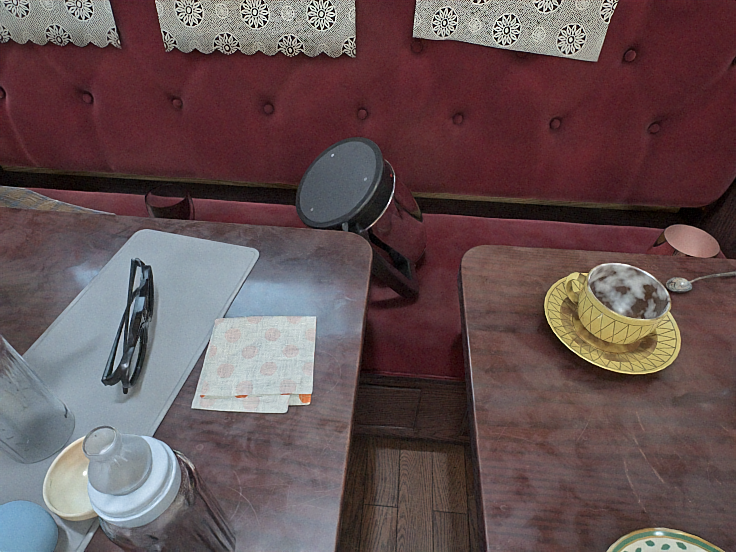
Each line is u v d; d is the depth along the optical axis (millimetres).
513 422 457
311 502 403
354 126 955
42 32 885
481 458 432
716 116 886
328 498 405
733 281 597
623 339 486
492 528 390
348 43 855
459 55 852
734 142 914
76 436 440
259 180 1063
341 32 838
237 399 468
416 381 822
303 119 948
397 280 773
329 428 450
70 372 488
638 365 487
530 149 952
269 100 945
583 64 846
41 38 892
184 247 625
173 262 605
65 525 386
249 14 840
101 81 938
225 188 1202
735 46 815
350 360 505
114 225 657
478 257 622
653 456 435
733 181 1027
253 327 525
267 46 863
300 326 529
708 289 586
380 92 908
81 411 457
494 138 941
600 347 514
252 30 849
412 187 1035
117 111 973
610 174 974
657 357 494
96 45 899
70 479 399
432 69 875
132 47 895
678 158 941
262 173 1039
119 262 603
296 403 467
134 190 1190
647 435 450
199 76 914
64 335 521
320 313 550
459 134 951
